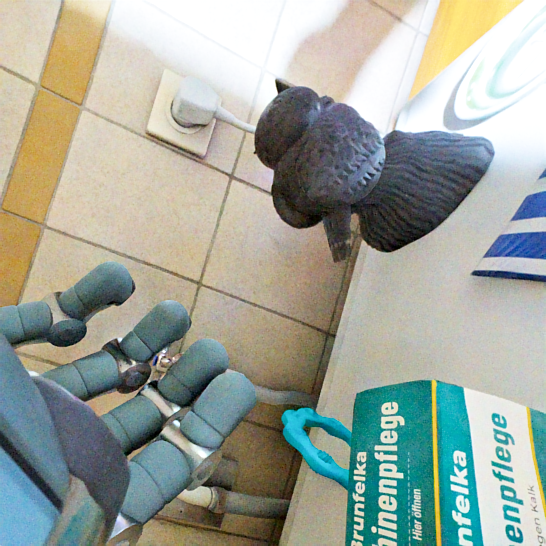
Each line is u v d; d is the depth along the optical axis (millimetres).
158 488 82
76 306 101
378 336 319
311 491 342
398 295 311
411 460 147
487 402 152
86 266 377
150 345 110
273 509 383
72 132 372
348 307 376
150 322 109
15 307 100
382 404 170
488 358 226
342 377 348
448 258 275
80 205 375
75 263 375
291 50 428
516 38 273
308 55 433
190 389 107
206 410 92
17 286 362
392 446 158
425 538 133
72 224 373
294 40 429
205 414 92
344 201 262
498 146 268
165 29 393
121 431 99
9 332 96
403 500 145
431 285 282
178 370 109
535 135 246
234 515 420
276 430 432
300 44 431
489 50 283
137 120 388
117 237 384
